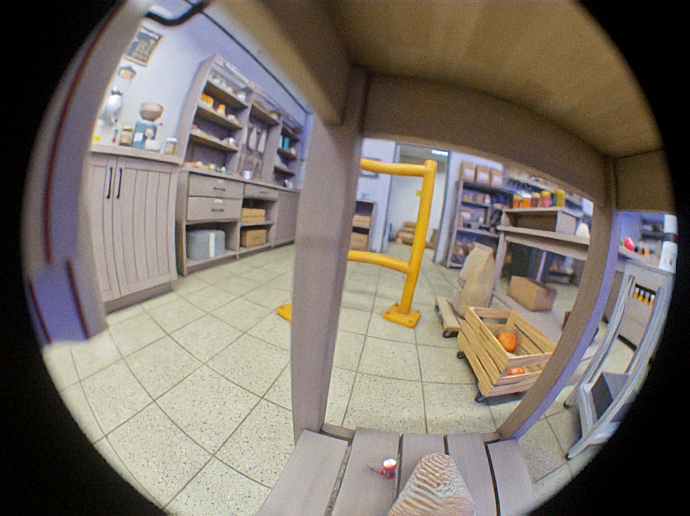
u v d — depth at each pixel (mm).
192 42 828
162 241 868
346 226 222
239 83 1669
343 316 1229
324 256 215
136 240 679
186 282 1178
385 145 3230
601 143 98
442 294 1804
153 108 710
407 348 943
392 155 3225
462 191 3004
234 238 1896
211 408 388
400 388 655
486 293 991
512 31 62
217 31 991
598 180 127
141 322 593
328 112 166
